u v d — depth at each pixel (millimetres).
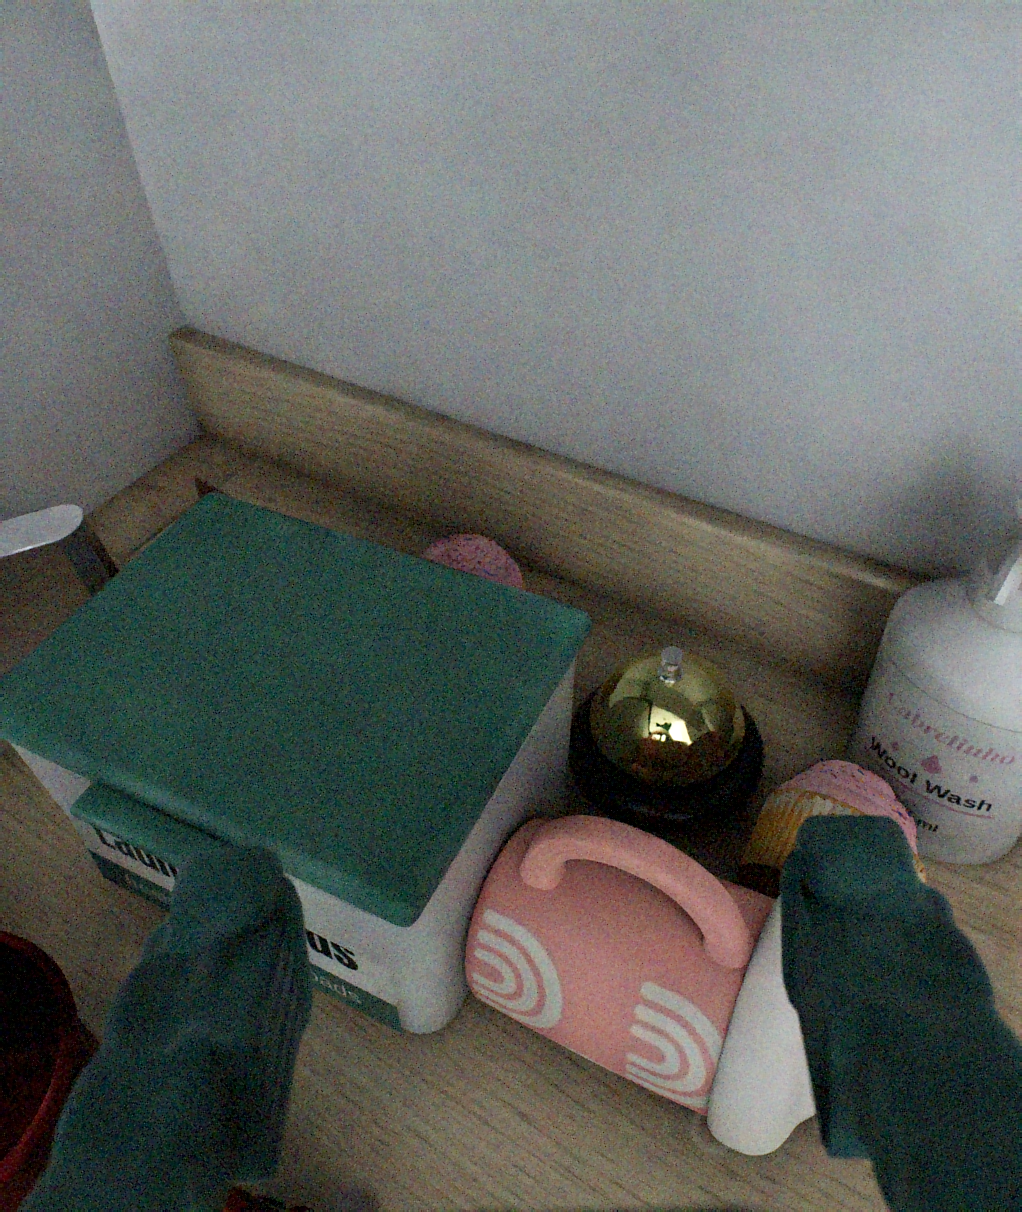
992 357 341
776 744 437
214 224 528
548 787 372
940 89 298
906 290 344
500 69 378
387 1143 332
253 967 133
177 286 581
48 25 462
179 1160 104
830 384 383
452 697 318
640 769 394
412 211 446
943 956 125
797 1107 284
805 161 336
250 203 502
